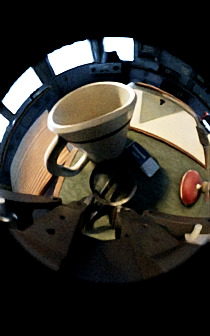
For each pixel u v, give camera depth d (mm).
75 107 69
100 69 542
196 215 69
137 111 140
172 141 117
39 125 289
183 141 115
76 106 69
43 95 457
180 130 123
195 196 66
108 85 52
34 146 245
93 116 100
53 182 214
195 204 80
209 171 91
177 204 90
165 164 111
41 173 204
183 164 108
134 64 498
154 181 106
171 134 121
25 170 216
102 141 52
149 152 119
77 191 110
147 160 103
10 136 260
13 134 308
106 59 365
